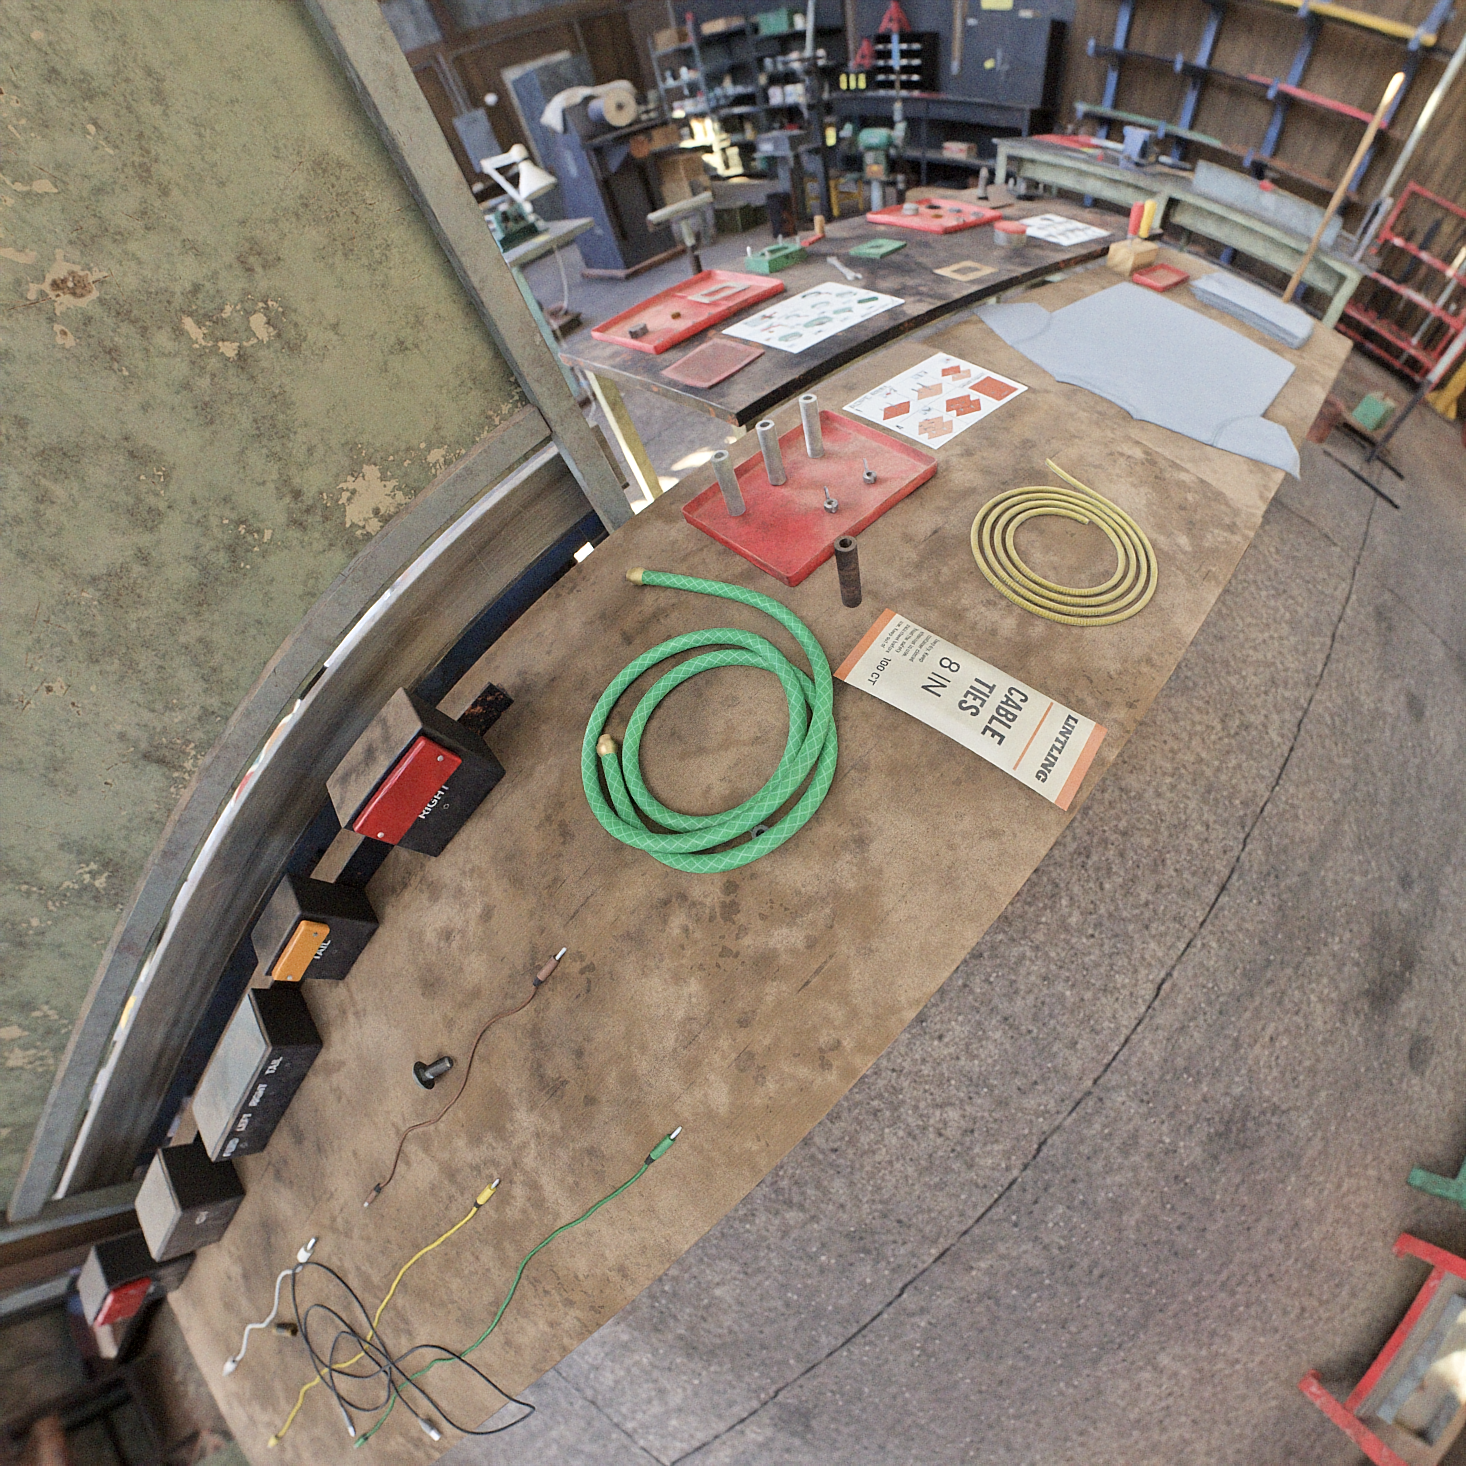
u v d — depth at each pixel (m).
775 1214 1.049
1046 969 1.201
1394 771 1.293
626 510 0.578
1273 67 1.107
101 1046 0.242
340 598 0.357
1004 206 1.004
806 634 0.492
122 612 0.184
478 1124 0.379
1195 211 1.333
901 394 0.641
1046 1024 1.162
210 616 0.258
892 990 0.410
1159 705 1.395
